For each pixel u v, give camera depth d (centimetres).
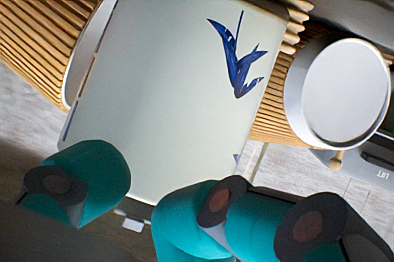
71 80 37.5
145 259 88.0
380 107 40.5
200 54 22.3
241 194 14.6
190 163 23.1
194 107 22.6
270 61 24.2
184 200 15.9
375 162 59.0
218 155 23.8
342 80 38.7
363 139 40.2
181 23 22.2
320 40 38.4
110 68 23.3
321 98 38.2
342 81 38.7
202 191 15.7
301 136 39.4
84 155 16.3
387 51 43.1
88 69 24.7
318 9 31.2
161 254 16.4
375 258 10.9
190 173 23.3
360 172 61.0
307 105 37.9
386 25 25.4
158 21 22.4
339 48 38.1
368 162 59.1
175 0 22.2
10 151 83.9
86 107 23.8
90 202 15.8
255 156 86.1
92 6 29.5
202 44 22.2
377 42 38.0
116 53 23.2
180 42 22.2
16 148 83.8
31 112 83.0
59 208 14.6
